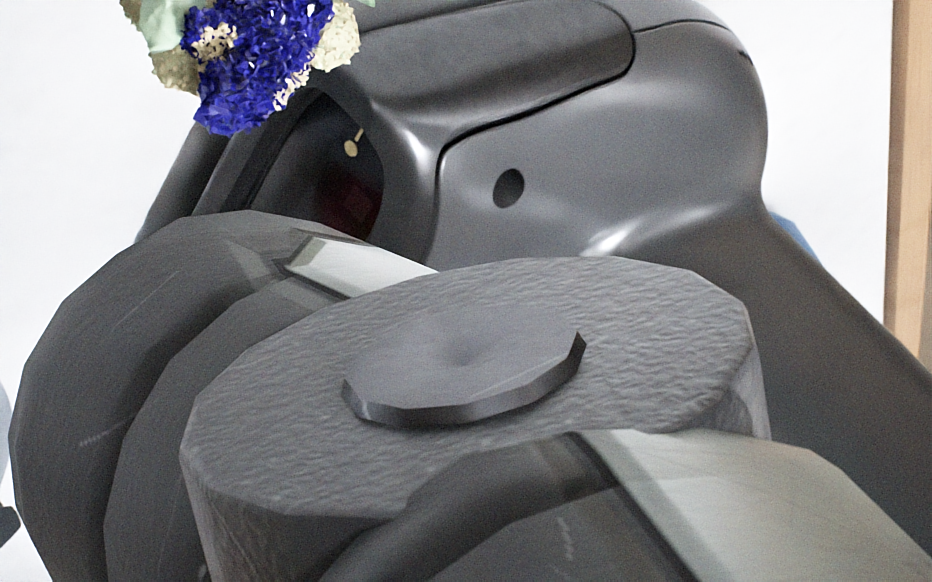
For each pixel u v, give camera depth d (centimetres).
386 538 6.0
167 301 8.2
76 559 8.1
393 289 7.6
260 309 7.8
